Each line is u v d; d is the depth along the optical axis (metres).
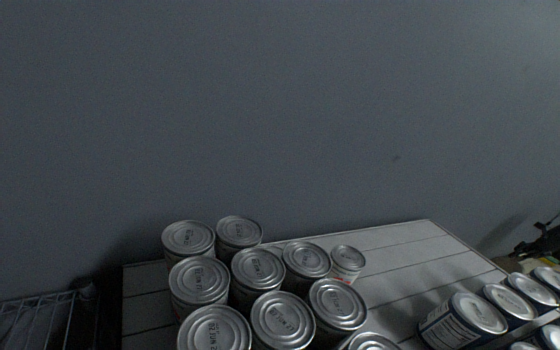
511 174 0.771
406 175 0.578
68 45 0.236
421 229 0.690
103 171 0.329
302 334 0.225
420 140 0.510
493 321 0.342
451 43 0.379
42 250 0.379
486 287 0.395
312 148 0.425
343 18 0.303
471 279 0.556
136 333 0.351
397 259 0.570
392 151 0.503
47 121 0.271
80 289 0.401
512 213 1.033
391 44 0.347
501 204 0.918
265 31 0.284
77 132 0.288
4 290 0.405
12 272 0.387
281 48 0.302
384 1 0.306
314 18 0.292
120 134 0.305
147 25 0.246
